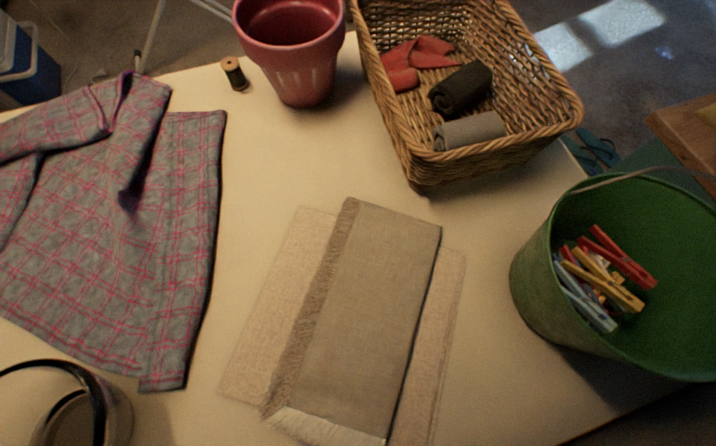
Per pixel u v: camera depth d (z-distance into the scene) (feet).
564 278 1.024
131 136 1.400
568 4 6.382
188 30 6.110
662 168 0.673
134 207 1.301
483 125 1.287
